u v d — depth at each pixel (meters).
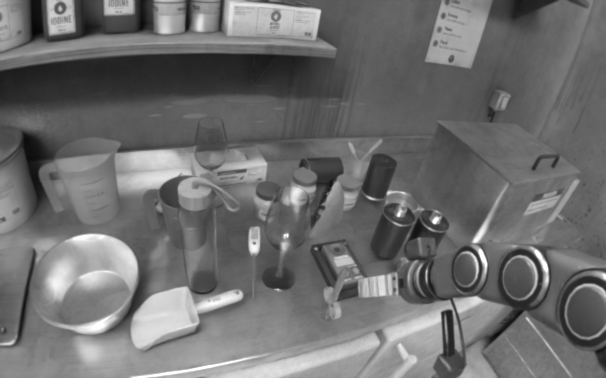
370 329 0.631
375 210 0.925
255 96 0.901
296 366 0.582
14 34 0.449
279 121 0.980
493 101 1.240
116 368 0.456
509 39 1.088
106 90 0.729
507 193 0.690
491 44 1.074
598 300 0.127
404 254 0.800
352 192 0.897
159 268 0.644
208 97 0.851
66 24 0.489
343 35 0.876
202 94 0.840
